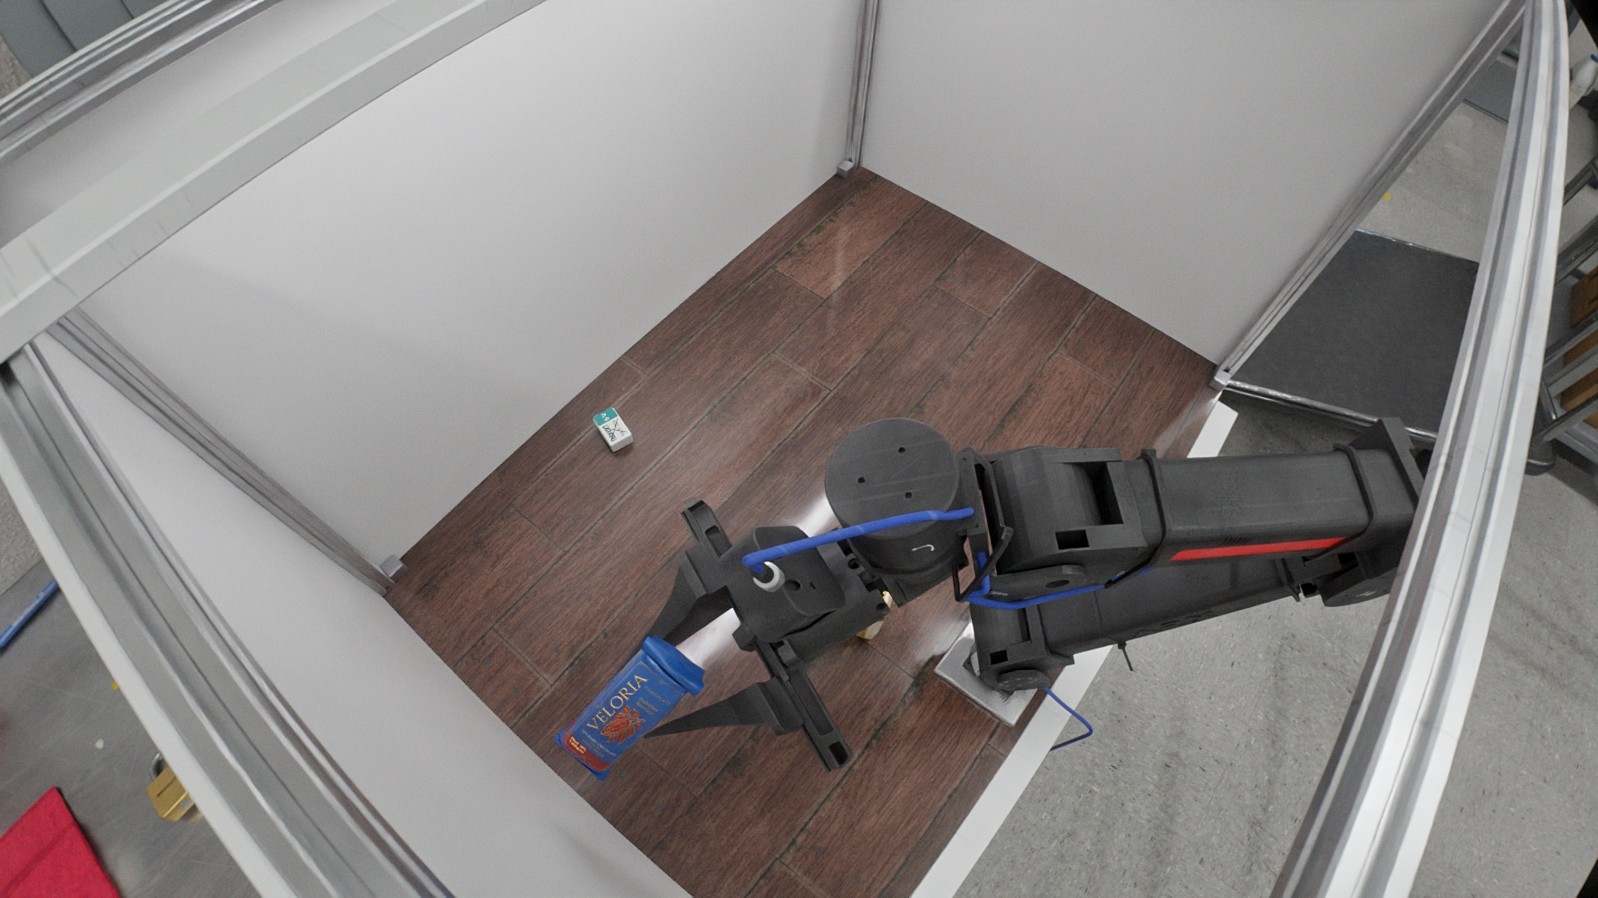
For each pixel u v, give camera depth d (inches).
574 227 27.29
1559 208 10.01
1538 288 9.06
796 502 31.47
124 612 6.53
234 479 19.94
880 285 37.46
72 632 22.38
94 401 12.87
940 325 36.24
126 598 6.64
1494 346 8.48
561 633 28.54
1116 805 52.18
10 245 8.32
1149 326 36.52
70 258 8.17
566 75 22.55
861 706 27.33
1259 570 18.63
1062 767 53.68
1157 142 29.43
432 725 16.05
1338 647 57.94
